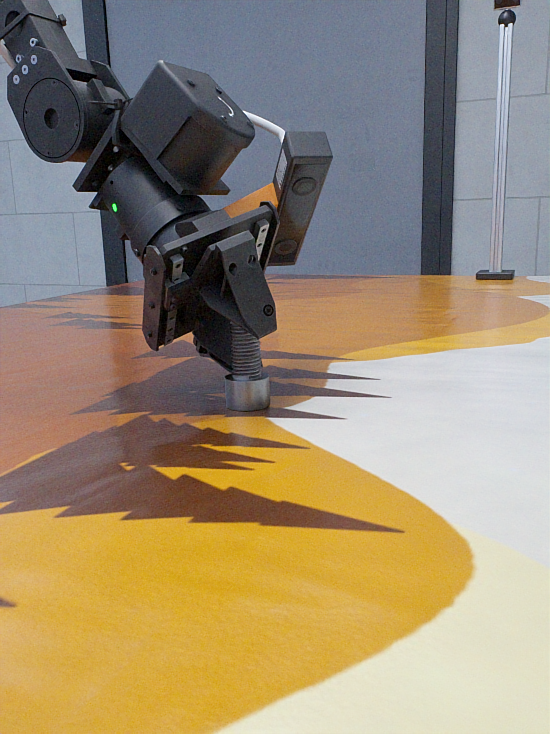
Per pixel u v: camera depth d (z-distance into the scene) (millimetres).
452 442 382
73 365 606
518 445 374
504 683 190
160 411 458
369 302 945
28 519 301
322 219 2019
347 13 1864
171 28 2071
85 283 2406
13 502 320
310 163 473
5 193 2455
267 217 451
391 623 218
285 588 240
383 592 236
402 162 1894
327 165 478
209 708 184
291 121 1990
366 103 1897
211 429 417
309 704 184
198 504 311
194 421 434
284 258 565
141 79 2147
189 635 215
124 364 604
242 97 2032
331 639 211
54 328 808
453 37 1766
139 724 179
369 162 1929
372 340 677
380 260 1979
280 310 896
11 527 294
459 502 305
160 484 335
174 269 425
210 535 281
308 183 488
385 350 629
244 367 452
